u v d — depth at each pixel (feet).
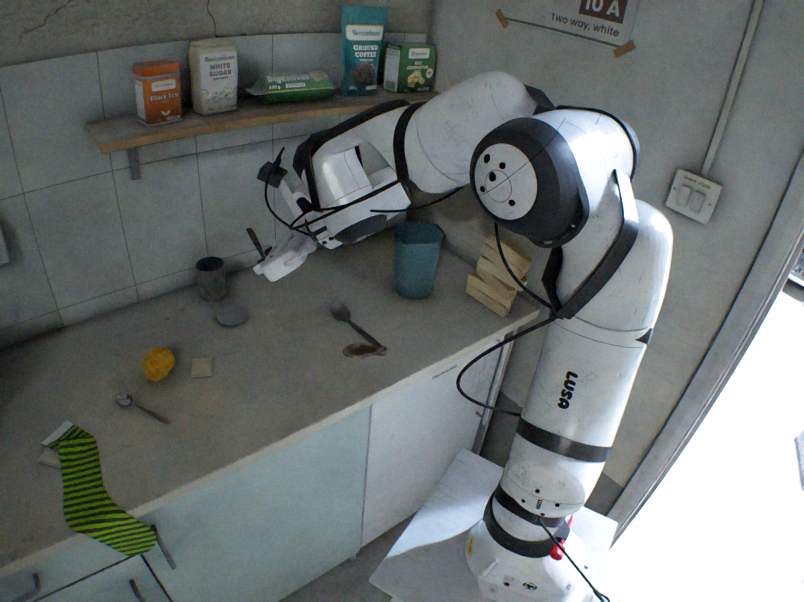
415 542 2.650
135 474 2.569
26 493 2.310
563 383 1.685
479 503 2.900
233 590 3.671
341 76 4.038
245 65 3.454
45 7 2.375
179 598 3.242
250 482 3.103
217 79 3.004
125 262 3.617
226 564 3.410
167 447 2.759
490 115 1.583
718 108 2.741
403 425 4.204
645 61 3.003
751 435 7.046
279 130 3.939
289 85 3.375
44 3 2.359
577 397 1.663
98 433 2.751
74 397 2.945
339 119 4.260
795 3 2.162
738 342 3.072
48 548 2.104
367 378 3.444
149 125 2.851
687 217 3.152
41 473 2.437
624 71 3.146
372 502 4.609
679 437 3.646
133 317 3.690
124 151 3.192
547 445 1.689
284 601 4.575
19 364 3.092
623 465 4.219
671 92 2.945
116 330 3.540
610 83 3.260
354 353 3.641
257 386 3.263
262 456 2.892
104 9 2.620
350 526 4.394
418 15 4.215
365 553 5.141
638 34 2.966
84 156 3.012
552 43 3.493
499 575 2.398
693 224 3.133
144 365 3.081
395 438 4.232
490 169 1.388
